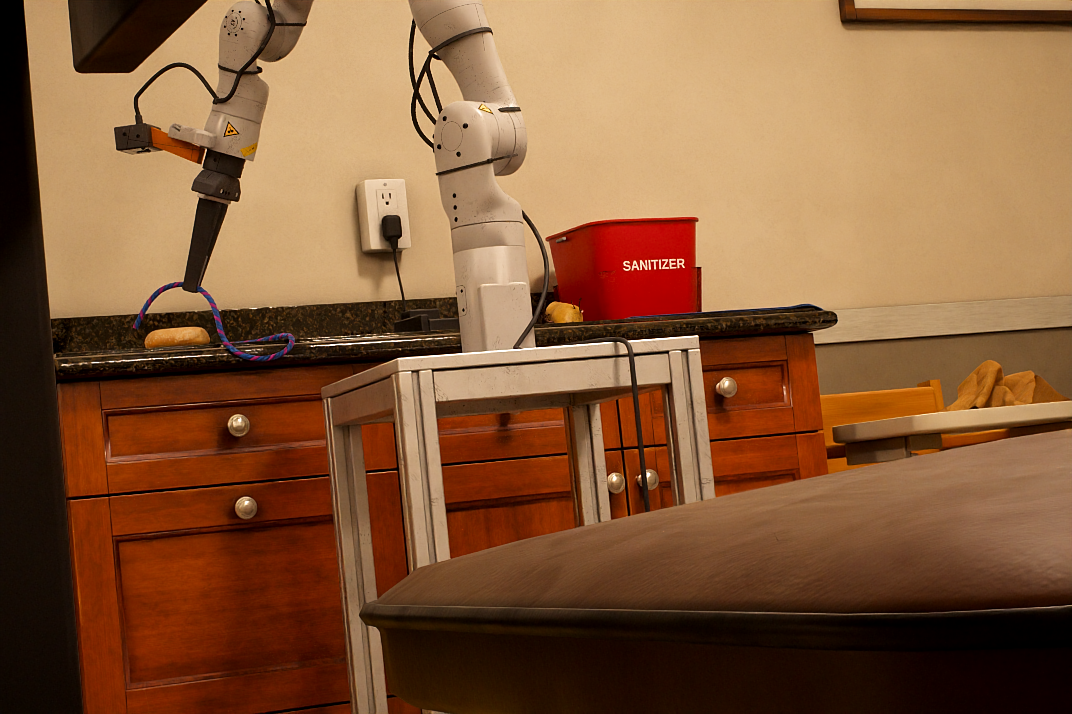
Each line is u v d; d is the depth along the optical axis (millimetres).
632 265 3369
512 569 489
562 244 3455
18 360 536
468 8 2641
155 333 2798
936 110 3956
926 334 3883
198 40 3363
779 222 3784
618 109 3671
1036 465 411
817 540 377
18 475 533
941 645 309
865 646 321
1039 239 4025
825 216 3827
